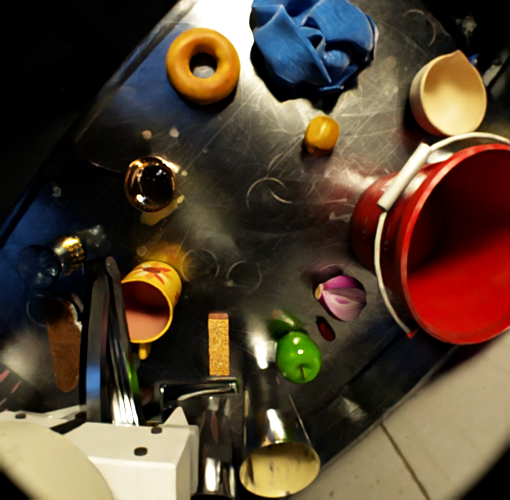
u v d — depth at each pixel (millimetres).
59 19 640
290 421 370
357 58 370
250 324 482
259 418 379
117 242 437
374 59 406
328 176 439
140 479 103
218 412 511
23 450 75
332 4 339
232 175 428
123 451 113
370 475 377
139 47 377
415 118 400
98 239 434
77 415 185
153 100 398
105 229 431
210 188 430
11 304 445
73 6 628
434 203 456
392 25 395
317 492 418
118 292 240
